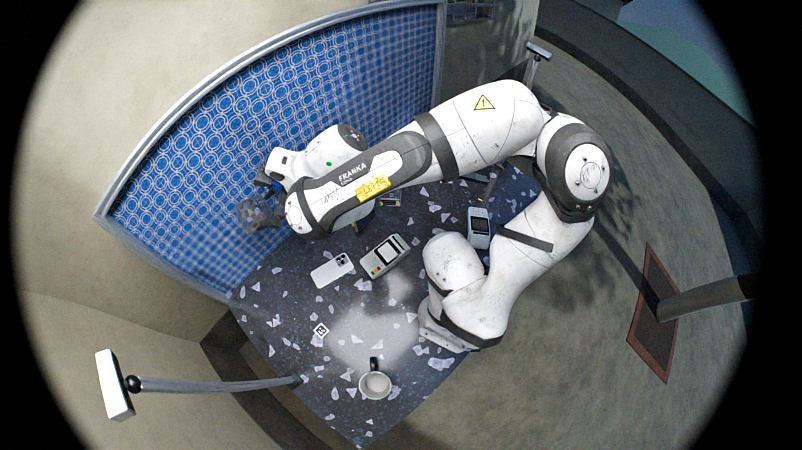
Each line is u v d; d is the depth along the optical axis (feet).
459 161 1.017
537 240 1.060
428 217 3.091
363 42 1.974
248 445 1.791
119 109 0.749
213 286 2.337
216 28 1.126
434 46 2.742
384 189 1.048
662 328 3.304
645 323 3.696
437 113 1.006
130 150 1.068
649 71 7.215
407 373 2.230
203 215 1.799
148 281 1.819
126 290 1.449
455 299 1.420
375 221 3.093
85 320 0.719
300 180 1.218
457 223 3.036
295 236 3.034
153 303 1.971
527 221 1.126
